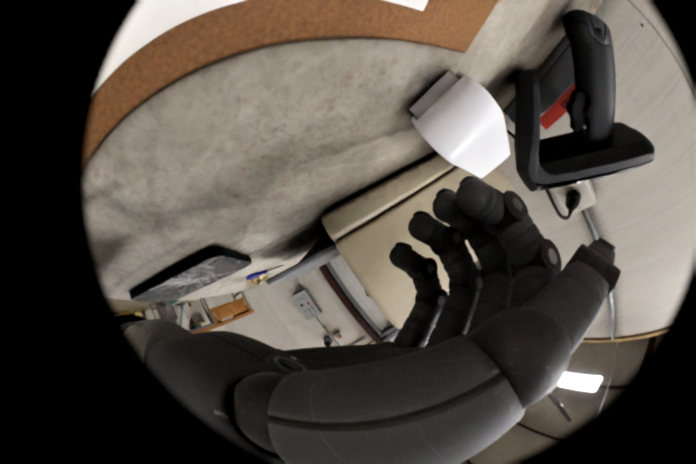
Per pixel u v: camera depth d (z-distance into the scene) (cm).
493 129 7.7
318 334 205.8
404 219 15.6
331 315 228.9
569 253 31.6
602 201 21.3
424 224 8.1
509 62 10.8
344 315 234.4
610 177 18.6
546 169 12.2
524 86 10.4
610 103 6.8
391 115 9.1
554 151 12.9
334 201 14.8
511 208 5.6
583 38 5.8
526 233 5.1
